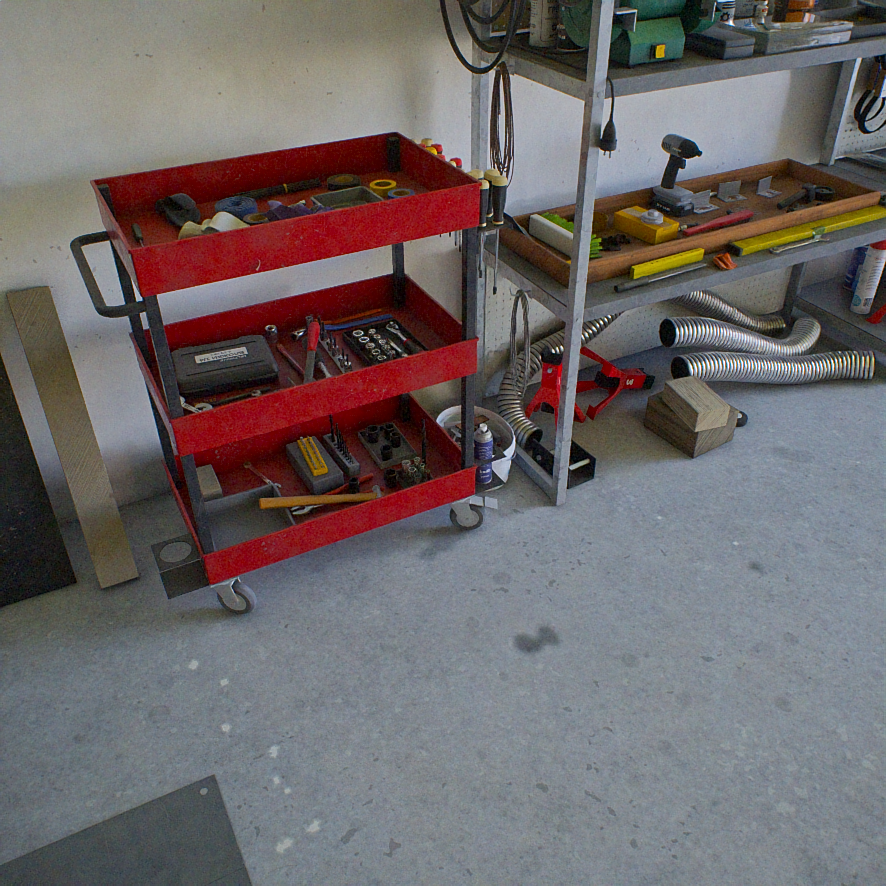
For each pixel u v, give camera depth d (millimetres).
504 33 2255
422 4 2115
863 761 1770
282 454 2426
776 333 3177
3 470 2085
